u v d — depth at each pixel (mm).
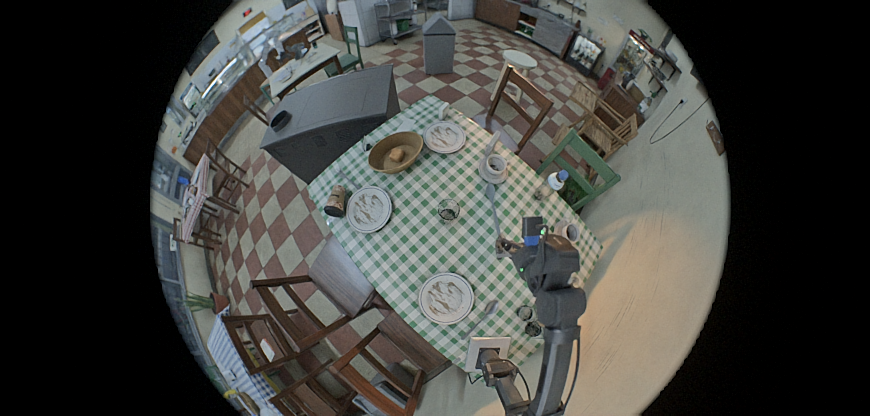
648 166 665
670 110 462
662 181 476
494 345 533
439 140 805
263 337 680
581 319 534
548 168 1648
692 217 202
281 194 1521
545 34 2331
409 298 604
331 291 861
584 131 1115
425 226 689
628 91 1046
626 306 358
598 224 974
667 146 484
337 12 1873
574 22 1847
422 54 2308
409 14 2049
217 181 1090
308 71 1184
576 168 1668
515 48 2558
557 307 207
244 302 1090
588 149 713
